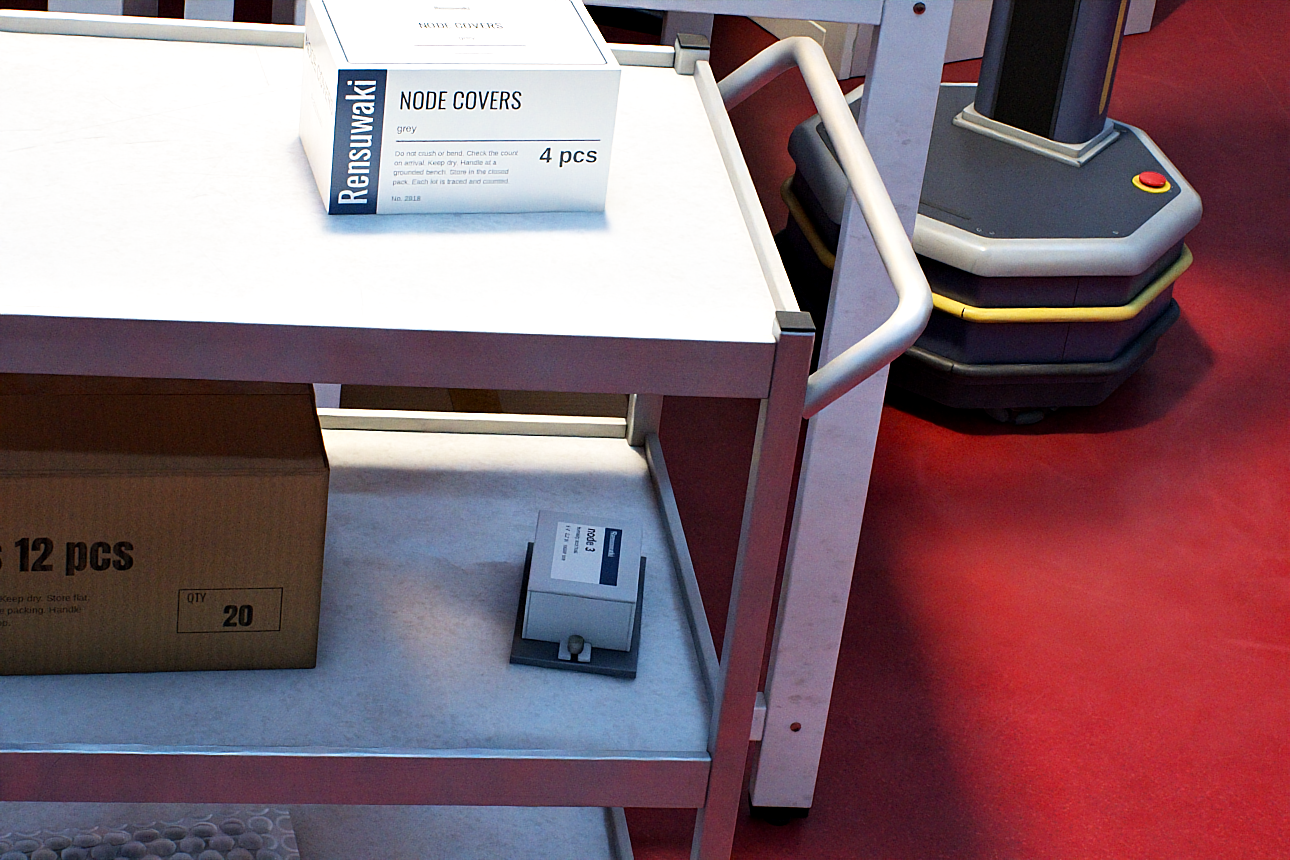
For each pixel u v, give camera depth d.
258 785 2.097
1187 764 3.125
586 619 2.242
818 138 3.735
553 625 2.246
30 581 2.111
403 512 2.400
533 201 2.117
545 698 2.205
